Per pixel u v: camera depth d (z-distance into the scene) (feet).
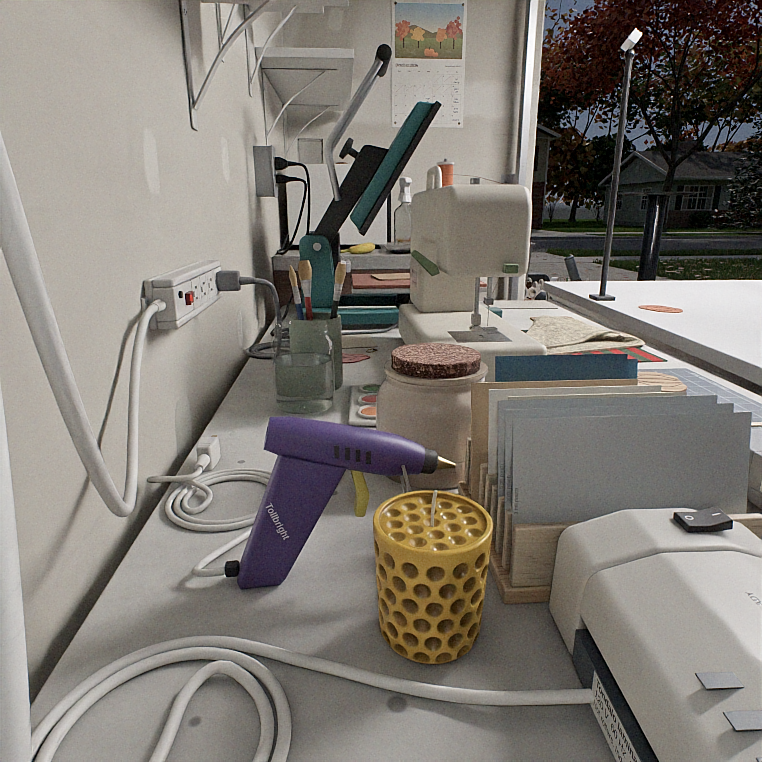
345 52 4.435
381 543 1.007
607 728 0.874
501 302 5.106
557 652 1.083
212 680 1.020
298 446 1.171
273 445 1.168
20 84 1.163
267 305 4.771
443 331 2.821
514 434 1.194
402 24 6.694
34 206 1.204
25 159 1.174
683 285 6.625
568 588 1.050
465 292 3.316
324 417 2.313
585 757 0.875
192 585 1.278
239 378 2.853
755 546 1.013
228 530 1.498
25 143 1.176
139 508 1.763
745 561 0.941
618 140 5.150
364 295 4.731
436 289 3.292
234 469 1.814
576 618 1.017
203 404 2.577
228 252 3.218
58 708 0.939
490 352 2.511
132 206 1.766
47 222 1.256
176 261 2.215
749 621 0.804
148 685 1.009
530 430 1.196
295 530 1.235
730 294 5.915
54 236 1.285
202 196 2.651
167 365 2.072
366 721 0.937
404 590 1.001
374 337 3.766
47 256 1.252
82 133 1.436
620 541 1.019
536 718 0.942
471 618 1.037
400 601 1.010
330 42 6.705
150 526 1.518
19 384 1.133
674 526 1.039
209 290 2.335
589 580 0.974
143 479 1.803
